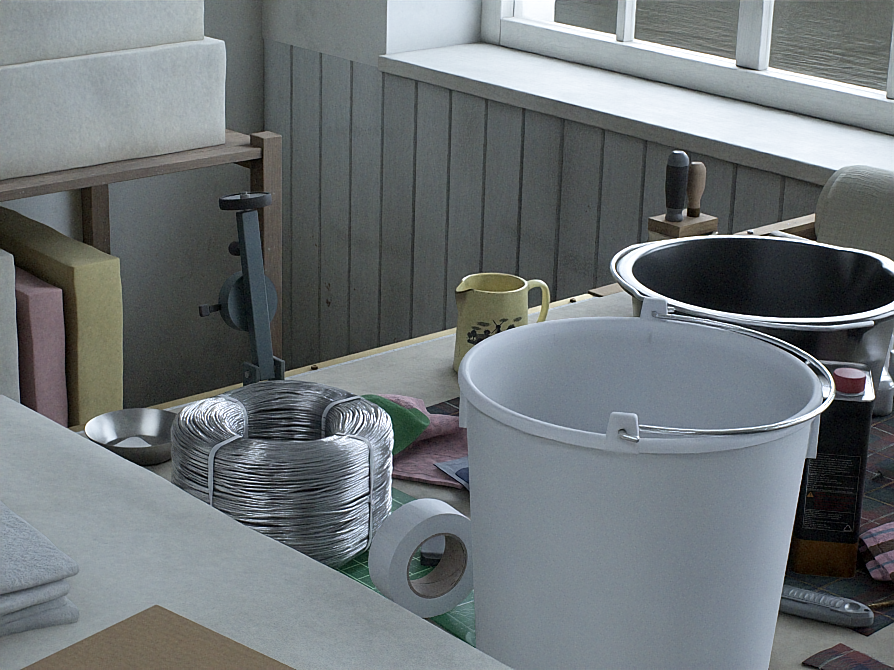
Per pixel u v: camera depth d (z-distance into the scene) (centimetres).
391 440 191.8
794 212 335.5
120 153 353.2
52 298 354.8
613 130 361.0
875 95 353.1
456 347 245.3
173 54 355.0
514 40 419.3
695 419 178.2
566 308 272.1
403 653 138.2
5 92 333.8
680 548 153.6
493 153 391.4
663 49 391.2
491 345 170.7
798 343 198.3
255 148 366.2
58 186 339.0
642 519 152.3
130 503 161.0
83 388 363.1
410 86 407.0
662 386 178.7
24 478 165.3
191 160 356.6
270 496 182.6
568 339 176.9
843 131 351.6
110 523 157.5
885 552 191.9
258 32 442.5
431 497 208.3
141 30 351.8
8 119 335.7
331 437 187.8
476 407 157.7
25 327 355.2
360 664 136.5
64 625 139.7
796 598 183.9
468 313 241.9
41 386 358.4
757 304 226.3
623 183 365.4
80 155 347.4
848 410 186.1
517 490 156.4
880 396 233.3
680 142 348.9
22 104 336.7
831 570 191.7
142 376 446.5
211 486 184.3
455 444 221.0
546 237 384.5
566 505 153.7
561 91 378.5
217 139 366.8
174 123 359.2
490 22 423.9
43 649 136.3
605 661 157.9
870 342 202.4
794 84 363.7
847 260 220.9
